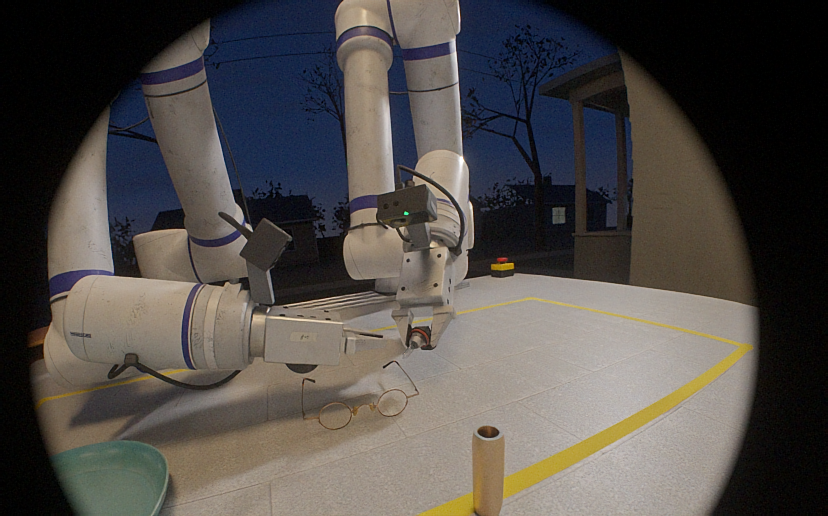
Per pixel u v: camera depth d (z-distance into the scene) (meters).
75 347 0.284
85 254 0.379
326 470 0.296
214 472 0.303
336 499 0.259
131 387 0.549
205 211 0.731
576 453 0.276
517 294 0.970
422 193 0.372
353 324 0.826
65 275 0.361
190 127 0.567
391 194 0.388
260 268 0.325
